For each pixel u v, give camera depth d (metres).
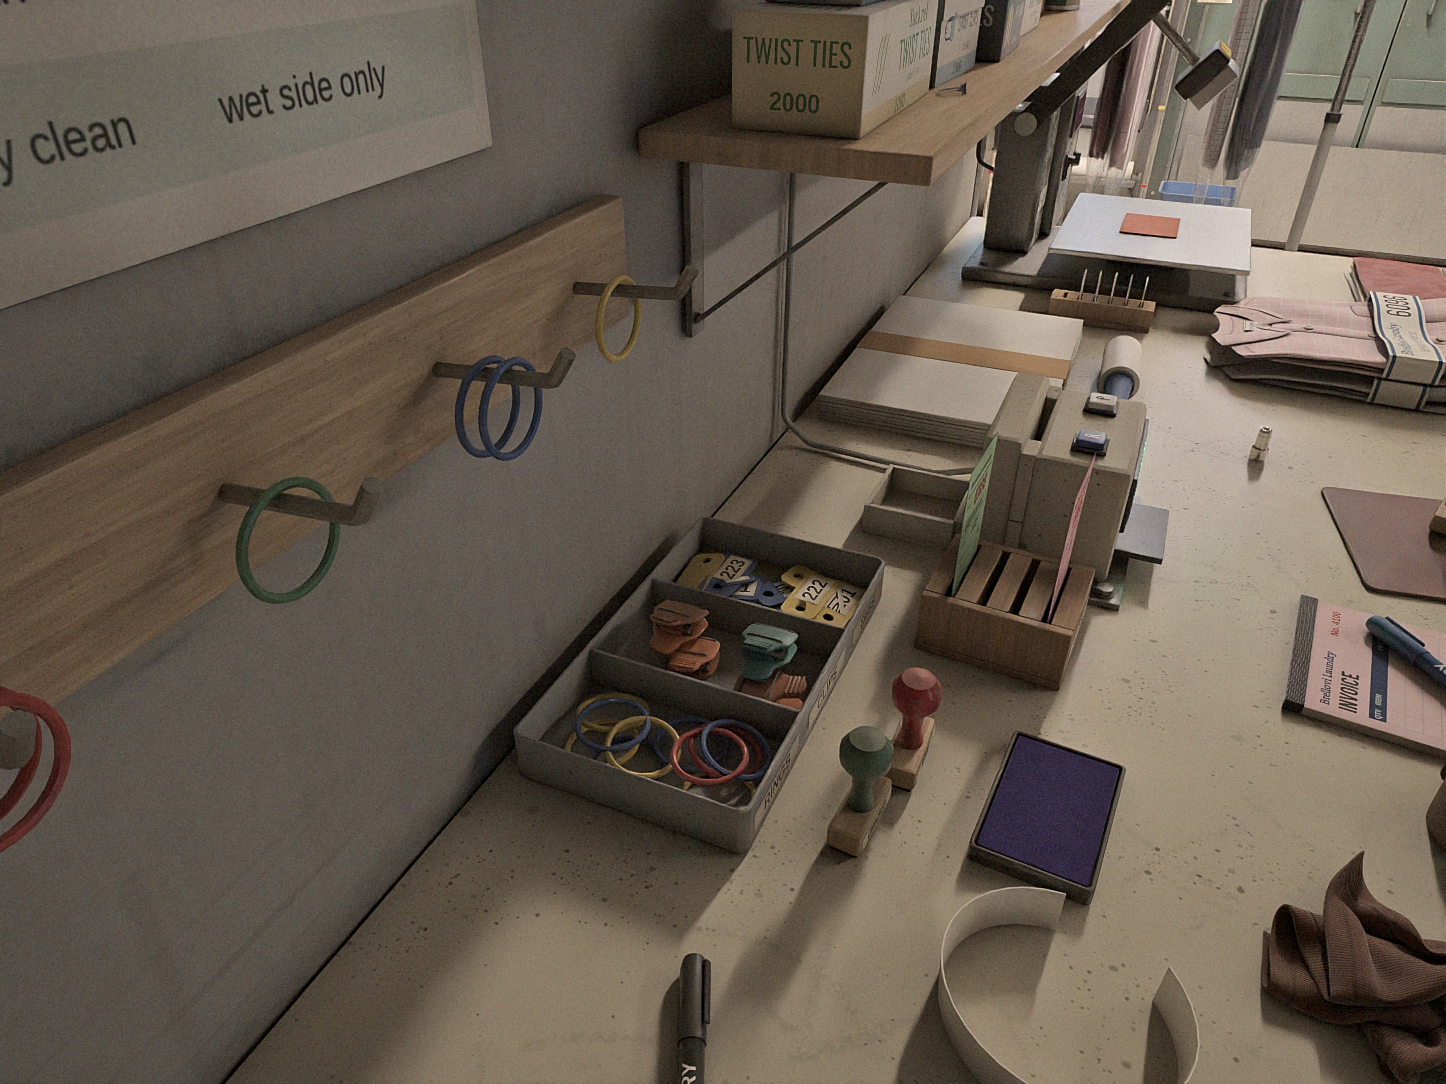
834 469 1.033
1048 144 1.486
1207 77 1.354
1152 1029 0.526
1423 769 0.681
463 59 0.492
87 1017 0.420
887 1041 0.520
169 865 0.442
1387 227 4.448
